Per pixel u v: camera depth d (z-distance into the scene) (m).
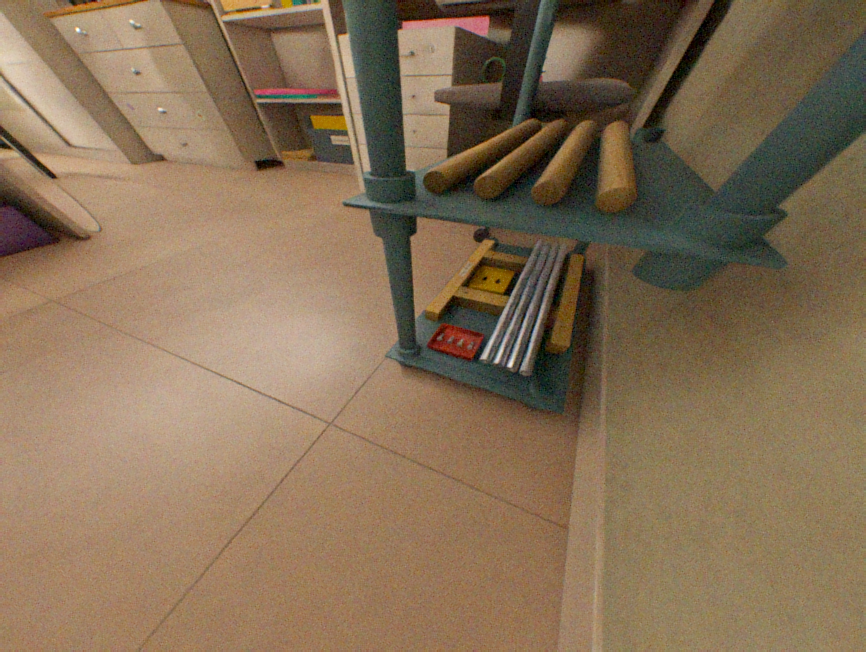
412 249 0.840
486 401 0.425
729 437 0.175
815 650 0.105
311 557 0.283
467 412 0.411
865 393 0.123
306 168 1.687
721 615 0.139
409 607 0.255
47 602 0.259
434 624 0.247
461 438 0.380
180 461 0.358
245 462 0.356
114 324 0.572
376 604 0.257
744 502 0.151
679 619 0.157
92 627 0.247
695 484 0.184
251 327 0.563
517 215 0.195
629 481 0.248
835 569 0.109
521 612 0.252
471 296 0.533
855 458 0.117
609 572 0.224
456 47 0.810
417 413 0.410
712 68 0.525
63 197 1.287
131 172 1.695
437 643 0.238
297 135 1.721
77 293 0.663
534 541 0.292
